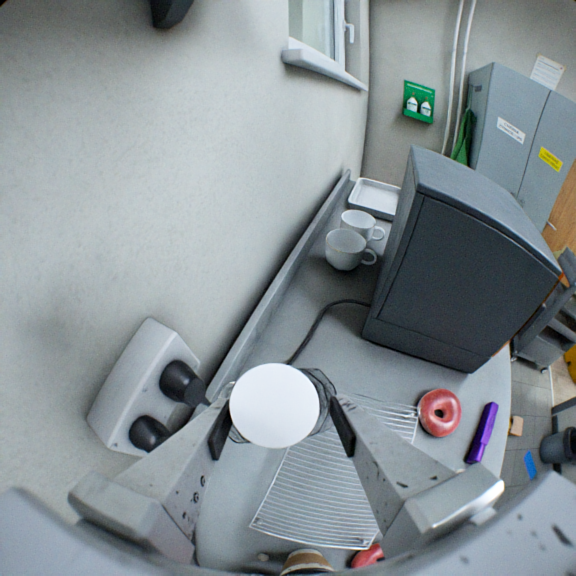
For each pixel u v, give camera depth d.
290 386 0.066
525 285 0.168
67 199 0.079
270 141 0.294
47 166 0.051
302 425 0.060
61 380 0.095
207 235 0.248
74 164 0.072
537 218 0.659
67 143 0.057
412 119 1.029
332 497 0.232
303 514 0.213
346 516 0.205
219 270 0.295
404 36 0.488
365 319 0.438
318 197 0.637
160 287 0.202
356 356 0.389
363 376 0.364
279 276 0.445
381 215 0.665
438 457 0.248
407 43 0.528
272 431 0.059
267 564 0.135
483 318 0.241
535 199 0.598
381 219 0.676
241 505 0.222
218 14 0.069
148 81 0.083
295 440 0.058
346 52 0.580
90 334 0.128
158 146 0.137
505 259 0.171
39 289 0.073
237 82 0.170
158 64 0.077
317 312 0.451
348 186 0.834
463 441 0.254
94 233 0.114
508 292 0.192
